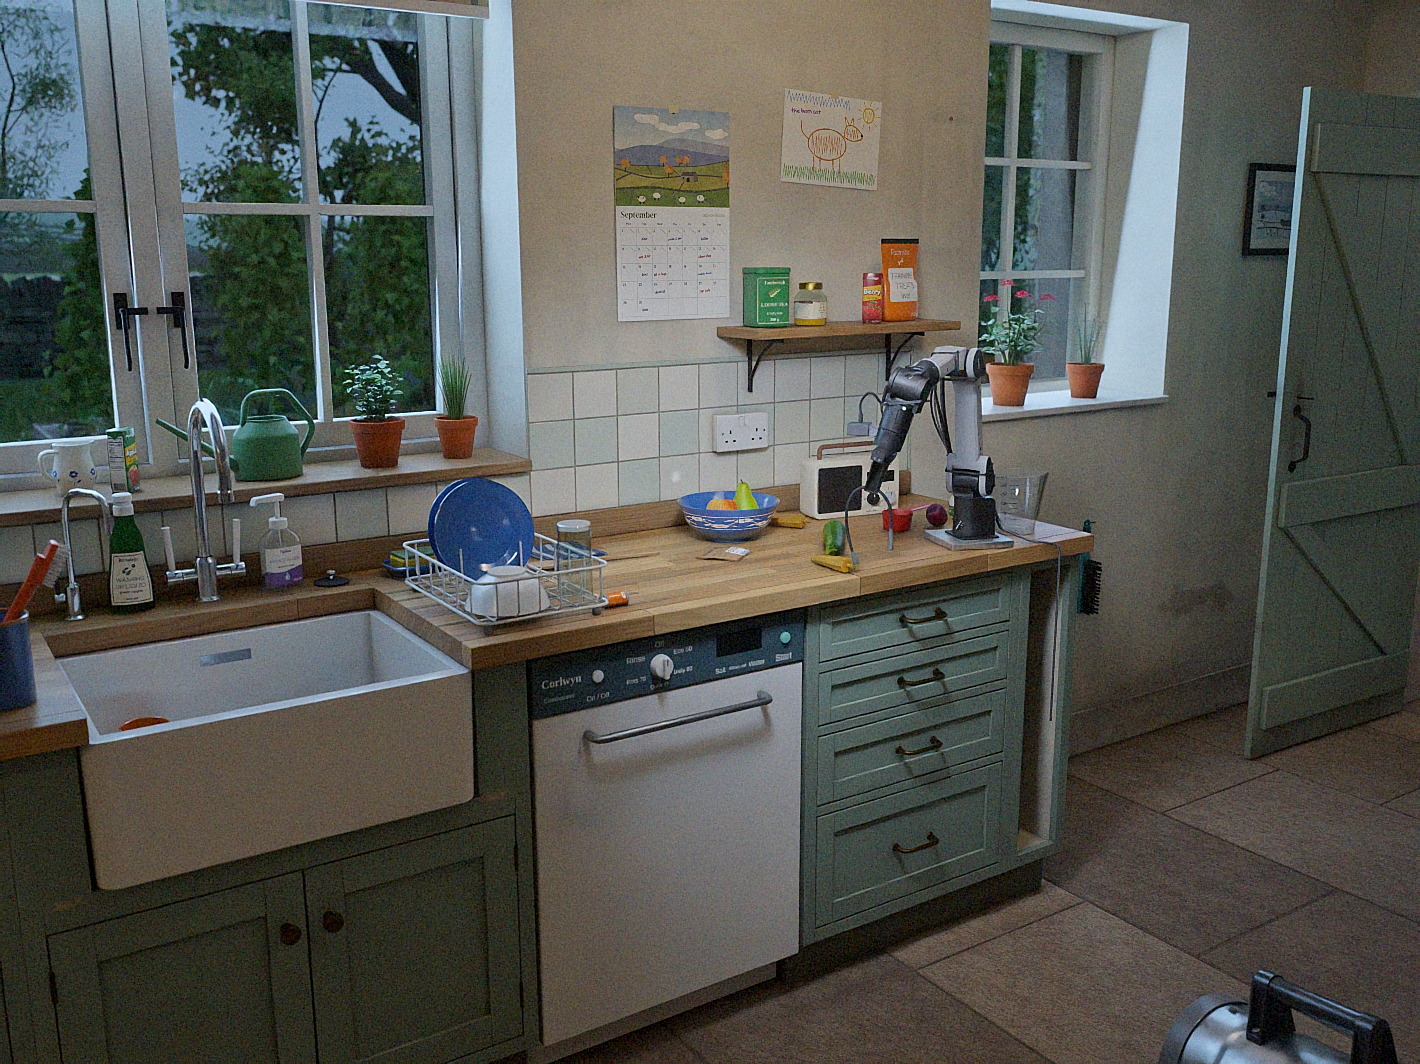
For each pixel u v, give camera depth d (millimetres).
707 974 2582
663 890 2483
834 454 3177
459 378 2816
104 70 2435
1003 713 2936
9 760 1802
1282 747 4071
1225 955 2905
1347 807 3664
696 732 2460
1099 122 4004
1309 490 3866
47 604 2327
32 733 1785
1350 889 3199
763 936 2648
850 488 3137
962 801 2922
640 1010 2504
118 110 2451
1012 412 3609
